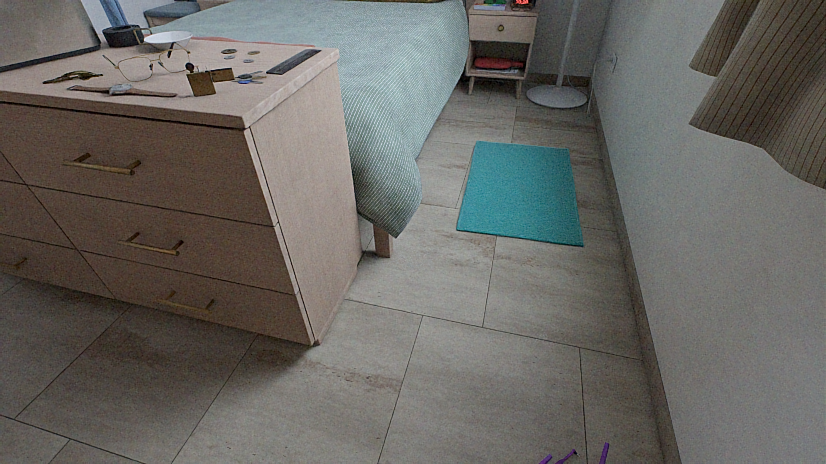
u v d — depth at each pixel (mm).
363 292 1344
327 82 926
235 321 1110
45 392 1083
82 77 795
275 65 843
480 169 1931
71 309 1307
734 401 717
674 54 1272
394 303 1305
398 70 1398
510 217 1639
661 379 1004
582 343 1176
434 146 2142
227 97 705
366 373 1112
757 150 768
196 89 703
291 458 944
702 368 834
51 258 1160
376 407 1036
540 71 2795
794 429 577
